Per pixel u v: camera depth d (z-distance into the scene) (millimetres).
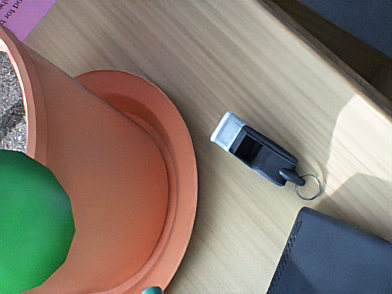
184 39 618
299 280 518
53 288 523
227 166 579
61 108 492
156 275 572
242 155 554
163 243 587
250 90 581
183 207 571
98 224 519
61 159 481
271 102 571
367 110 535
